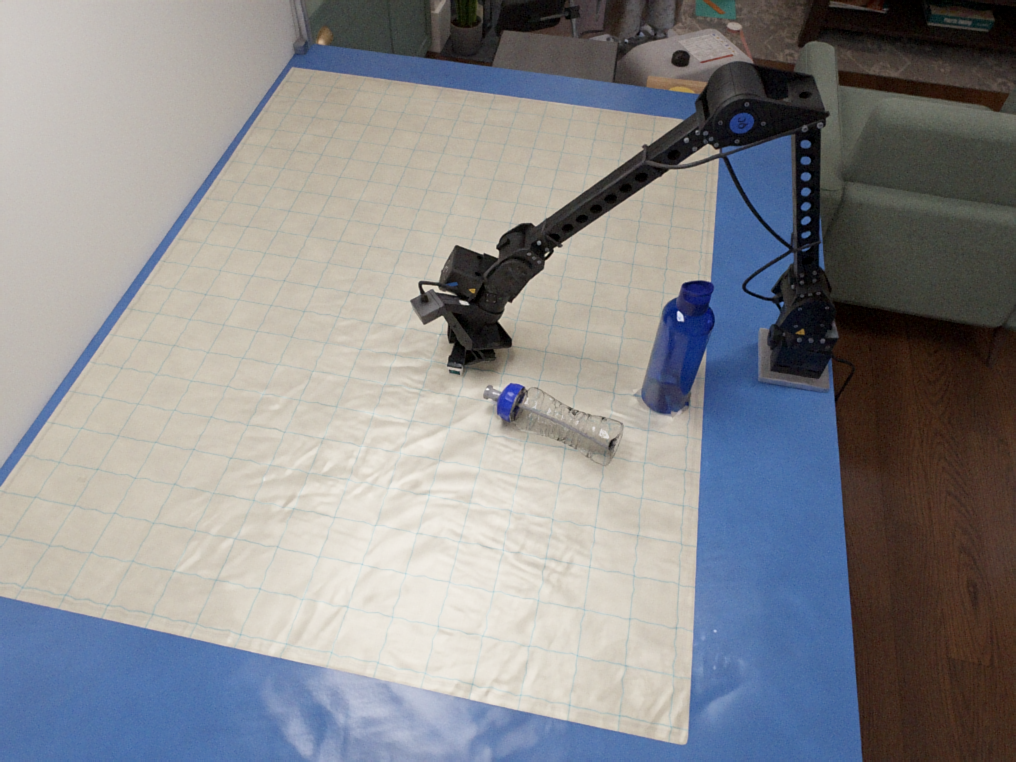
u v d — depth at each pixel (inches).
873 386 94.96
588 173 66.06
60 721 38.26
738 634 41.72
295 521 45.24
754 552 44.71
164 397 50.54
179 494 46.17
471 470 47.64
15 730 37.96
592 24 147.96
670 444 49.15
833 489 47.42
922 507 84.68
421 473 47.43
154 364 52.21
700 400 51.36
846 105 101.63
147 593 42.36
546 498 46.55
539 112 71.49
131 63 52.57
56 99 46.34
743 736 38.54
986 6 140.07
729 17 150.07
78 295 51.29
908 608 77.53
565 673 40.22
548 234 44.77
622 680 40.06
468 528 45.21
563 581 43.33
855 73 139.24
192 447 48.22
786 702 39.60
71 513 45.24
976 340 100.02
